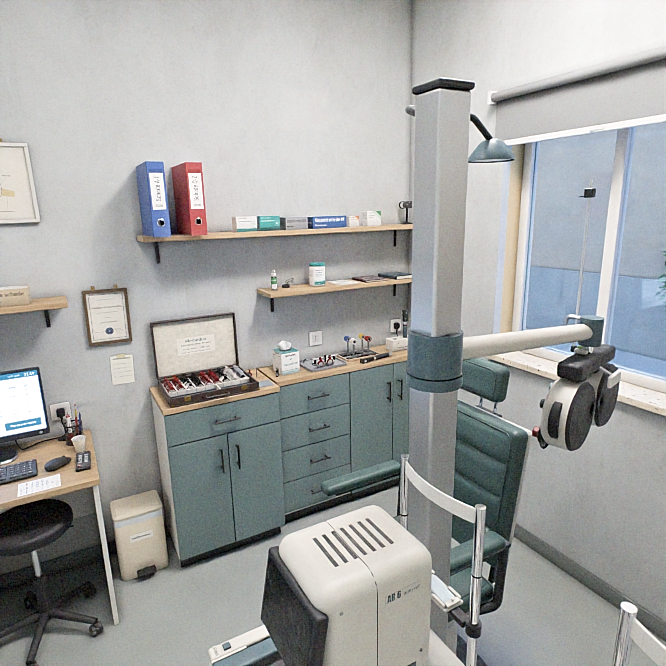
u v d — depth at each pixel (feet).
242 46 8.037
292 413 8.832
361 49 9.048
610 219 7.073
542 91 7.160
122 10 7.140
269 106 8.449
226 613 7.374
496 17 7.749
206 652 6.731
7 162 6.823
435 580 3.333
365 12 8.938
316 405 9.047
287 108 8.607
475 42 8.176
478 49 8.142
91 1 6.940
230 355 8.937
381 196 9.901
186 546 8.099
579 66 6.695
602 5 6.322
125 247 7.807
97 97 7.211
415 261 3.407
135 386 8.326
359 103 9.250
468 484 5.751
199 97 7.881
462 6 8.310
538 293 22.987
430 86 3.029
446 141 3.071
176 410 7.537
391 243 10.252
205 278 8.524
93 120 7.245
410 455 3.783
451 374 3.419
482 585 5.473
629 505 6.937
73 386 7.857
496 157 4.198
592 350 4.076
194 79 7.791
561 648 6.660
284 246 9.111
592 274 20.529
